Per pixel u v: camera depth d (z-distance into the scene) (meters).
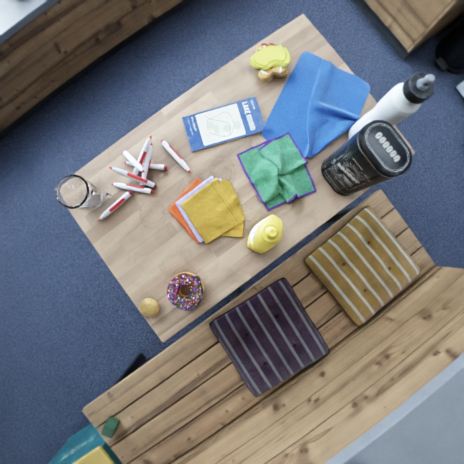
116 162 0.630
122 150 0.632
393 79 1.401
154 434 0.882
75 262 1.357
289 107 0.634
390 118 0.480
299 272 0.907
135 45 1.409
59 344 1.338
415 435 0.505
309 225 0.624
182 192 0.627
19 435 1.315
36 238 1.362
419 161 1.381
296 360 0.844
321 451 0.569
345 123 0.619
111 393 0.889
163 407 0.887
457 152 1.383
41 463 1.308
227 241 0.622
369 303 0.853
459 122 1.391
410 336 0.704
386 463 0.502
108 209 0.610
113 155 0.631
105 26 1.200
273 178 0.600
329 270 0.860
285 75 0.626
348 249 0.859
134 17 1.255
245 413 0.887
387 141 0.432
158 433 0.883
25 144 1.384
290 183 0.617
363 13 1.418
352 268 0.858
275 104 0.635
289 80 0.638
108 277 1.353
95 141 1.385
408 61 1.406
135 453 0.879
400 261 0.860
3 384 1.327
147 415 0.885
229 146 0.632
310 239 1.362
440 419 0.506
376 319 0.878
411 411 0.507
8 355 1.334
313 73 0.639
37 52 1.094
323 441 0.590
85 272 1.354
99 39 1.239
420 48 1.410
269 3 1.420
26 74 1.146
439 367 0.559
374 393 0.619
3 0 0.933
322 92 0.630
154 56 1.406
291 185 0.617
